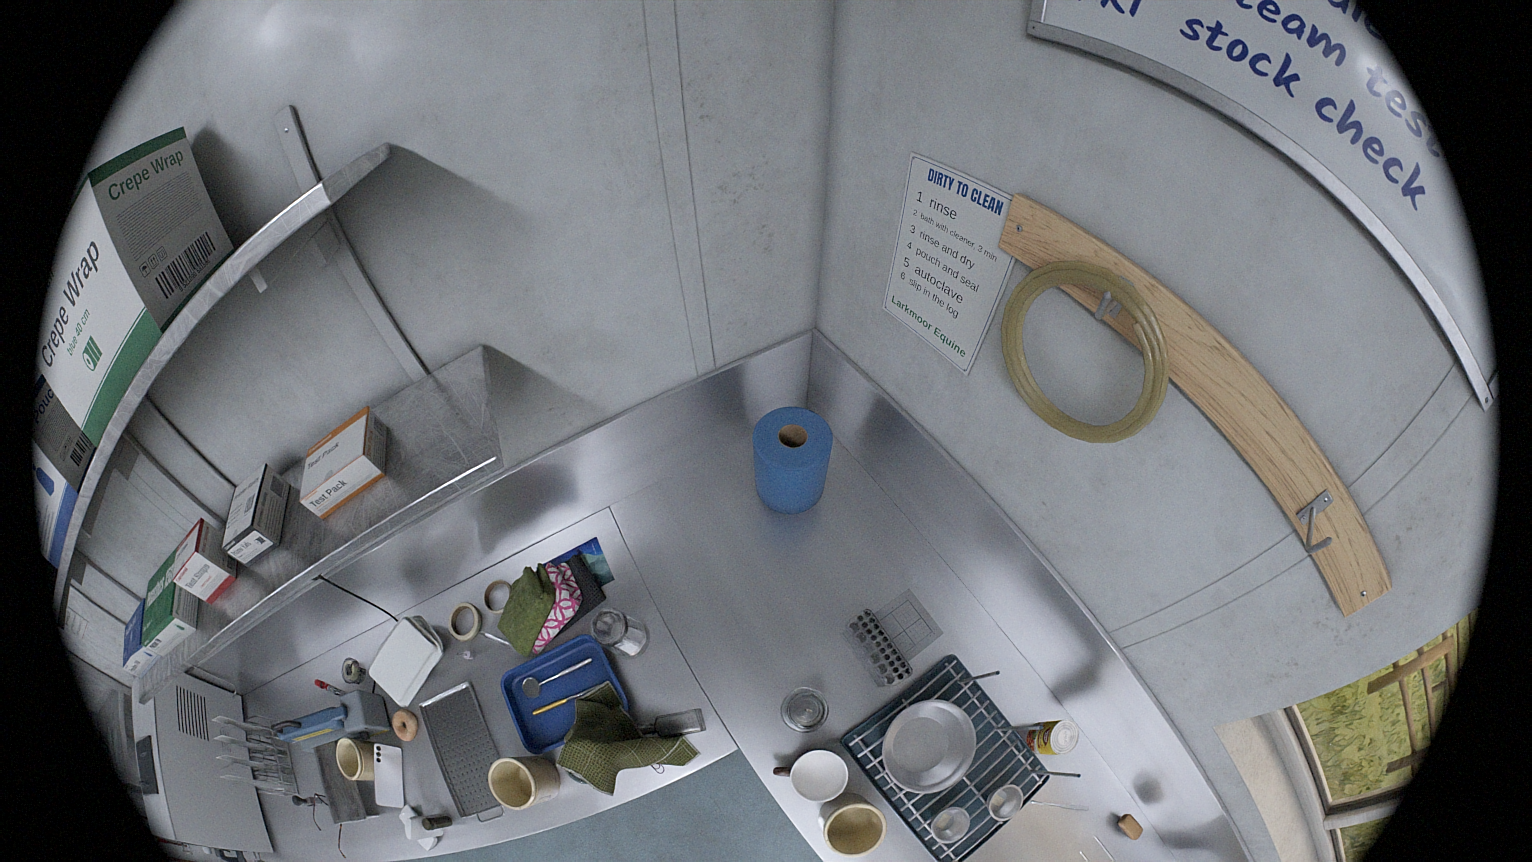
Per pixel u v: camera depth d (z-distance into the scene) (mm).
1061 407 487
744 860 1025
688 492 1019
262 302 255
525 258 504
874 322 779
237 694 408
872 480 1032
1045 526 592
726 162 568
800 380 1078
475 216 416
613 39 344
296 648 563
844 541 934
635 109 435
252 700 442
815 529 955
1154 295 293
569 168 449
